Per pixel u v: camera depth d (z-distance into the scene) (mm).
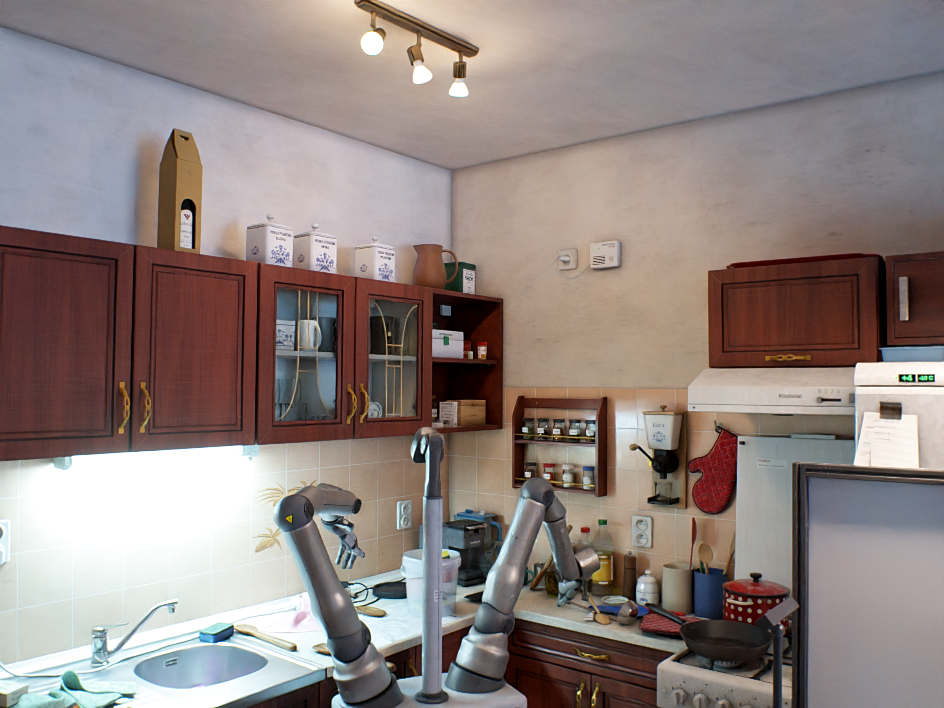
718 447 2765
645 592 2836
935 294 2133
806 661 1789
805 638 1777
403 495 3325
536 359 3299
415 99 2710
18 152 2158
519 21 2115
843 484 1770
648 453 2962
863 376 1870
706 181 2866
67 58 2268
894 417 1810
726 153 2822
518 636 2828
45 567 2184
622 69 2434
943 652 1634
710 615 2661
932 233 2401
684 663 2233
